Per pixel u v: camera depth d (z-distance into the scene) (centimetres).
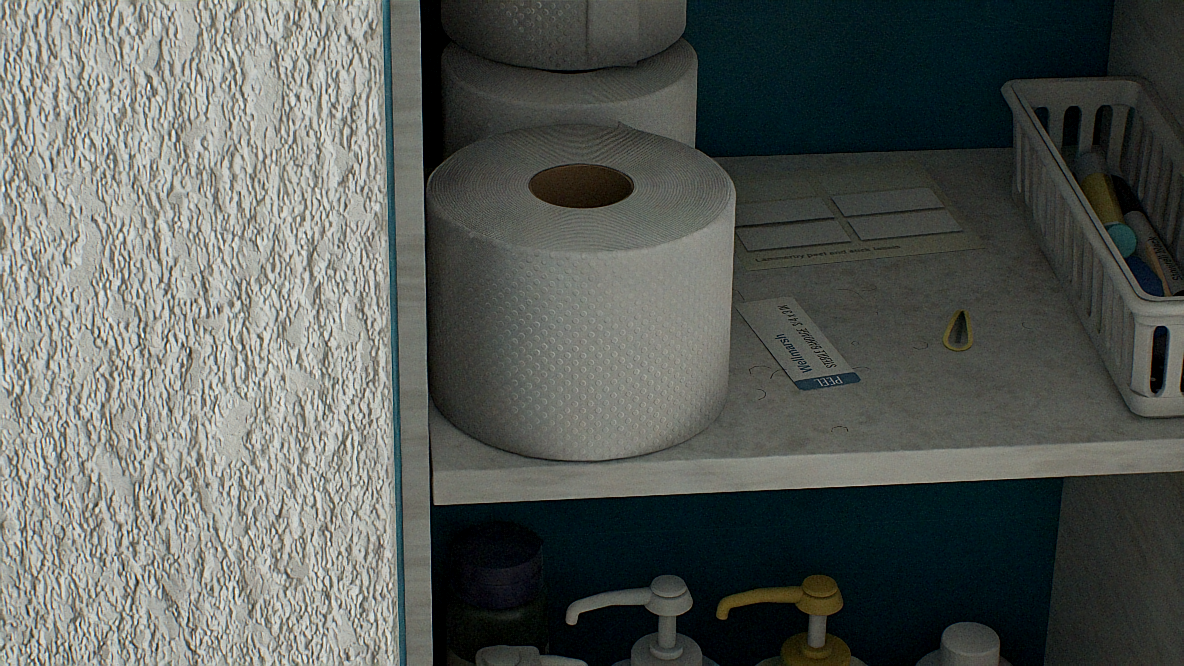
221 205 67.1
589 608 137.8
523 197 111.0
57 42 64.7
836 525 149.2
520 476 110.8
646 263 107.3
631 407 110.1
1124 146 135.4
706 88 136.3
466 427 112.5
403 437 108.9
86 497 70.5
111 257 67.4
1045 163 123.1
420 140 102.9
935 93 137.7
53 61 64.9
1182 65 125.9
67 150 66.0
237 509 71.2
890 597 151.8
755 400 115.7
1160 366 117.3
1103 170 130.2
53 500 70.5
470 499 111.1
